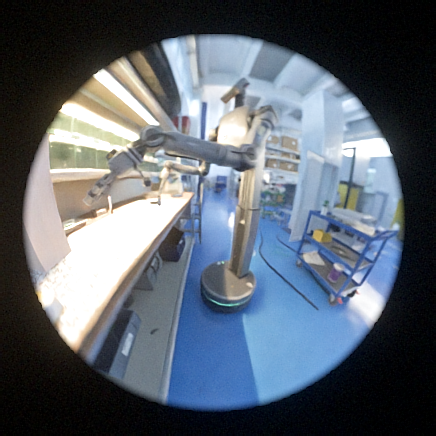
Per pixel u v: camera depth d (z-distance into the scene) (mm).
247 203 849
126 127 931
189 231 2053
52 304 87
